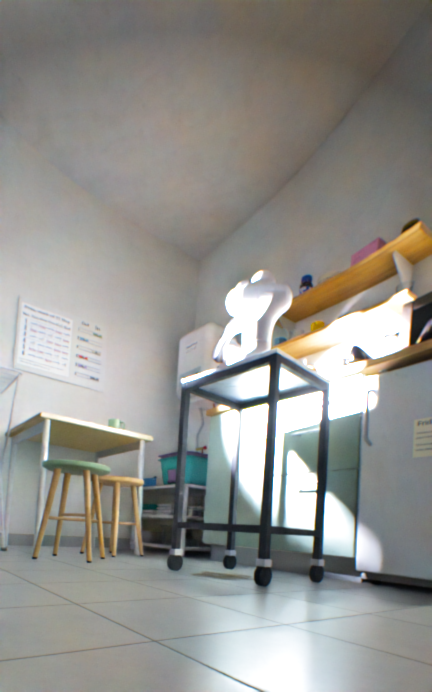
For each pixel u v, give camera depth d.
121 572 1.485
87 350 2.979
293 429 1.920
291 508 1.899
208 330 2.921
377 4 2.321
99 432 2.369
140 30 2.325
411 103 2.292
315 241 2.594
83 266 2.968
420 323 1.730
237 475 1.895
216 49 2.345
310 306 2.471
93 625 0.676
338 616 0.895
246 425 2.173
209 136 2.601
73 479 2.950
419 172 2.179
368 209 2.340
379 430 1.584
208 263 3.481
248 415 2.166
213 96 2.462
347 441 1.691
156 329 3.347
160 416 3.383
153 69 2.404
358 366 1.638
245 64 2.380
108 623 0.696
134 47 2.362
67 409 2.917
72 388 2.936
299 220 2.714
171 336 3.435
